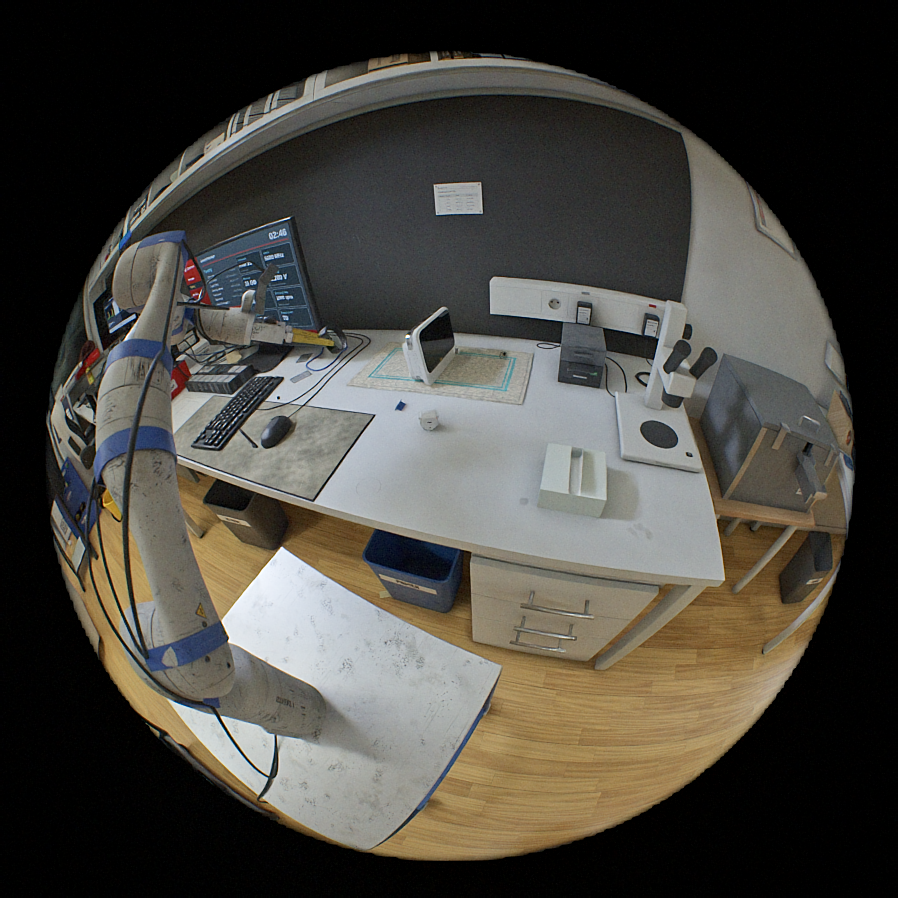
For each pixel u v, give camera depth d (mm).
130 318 1472
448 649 464
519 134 653
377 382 971
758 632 886
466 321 1152
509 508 628
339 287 1186
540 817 582
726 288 744
